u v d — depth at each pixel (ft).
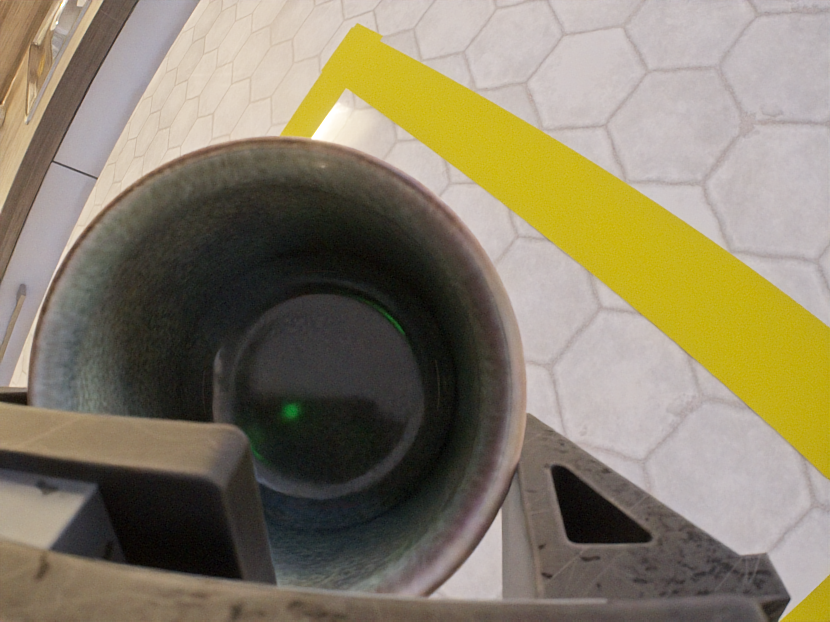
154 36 2.093
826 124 0.540
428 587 0.265
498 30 0.879
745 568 0.200
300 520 0.447
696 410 0.579
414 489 0.439
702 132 0.635
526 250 0.758
